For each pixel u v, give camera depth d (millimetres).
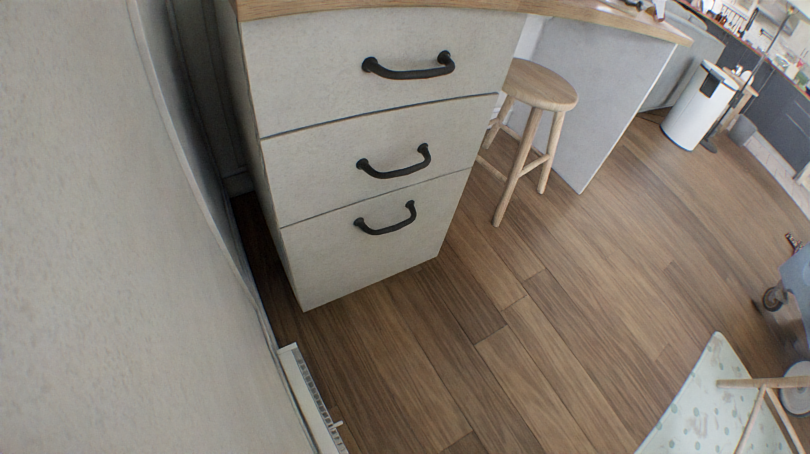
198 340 203
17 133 58
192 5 548
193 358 177
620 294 1017
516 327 897
